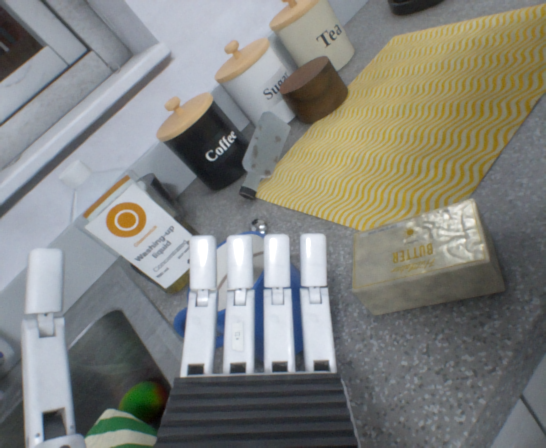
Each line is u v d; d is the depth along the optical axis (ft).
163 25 2.311
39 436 0.486
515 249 0.999
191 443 0.480
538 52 1.463
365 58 2.302
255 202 1.888
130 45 2.659
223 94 2.521
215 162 2.078
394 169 1.465
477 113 1.420
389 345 1.013
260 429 0.500
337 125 1.941
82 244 2.240
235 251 0.723
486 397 0.817
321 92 1.985
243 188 1.874
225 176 2.132
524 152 1.190
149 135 2.386
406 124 1.619
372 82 2.042
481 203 1.152
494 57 1.595
